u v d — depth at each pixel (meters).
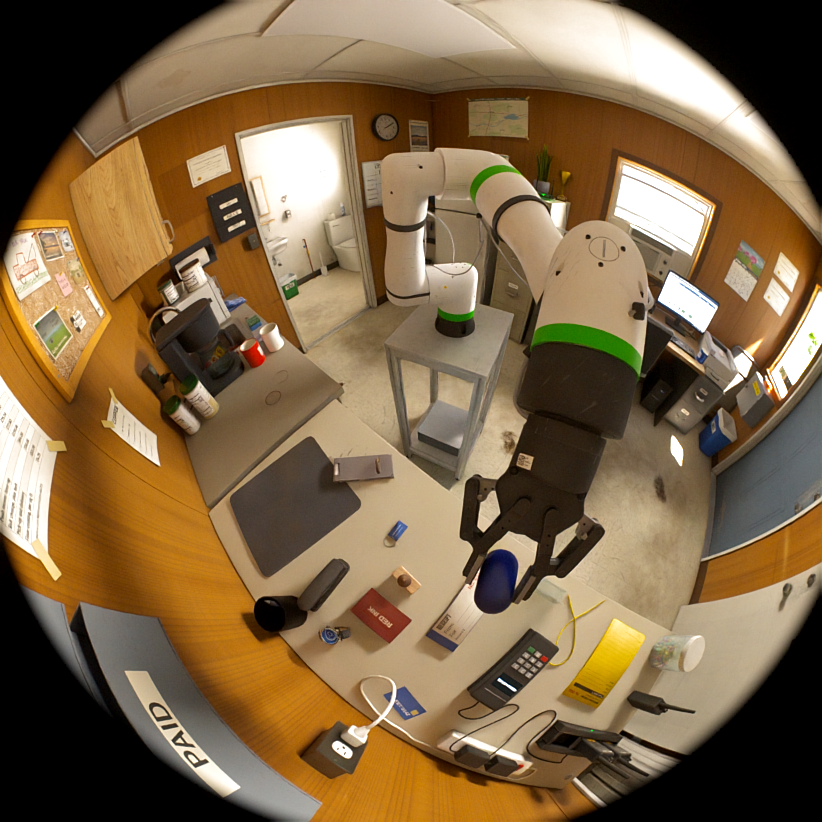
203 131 0.520
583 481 0.160
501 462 1.586
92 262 0.262
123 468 0.265
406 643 0.368
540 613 0.386
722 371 1.038
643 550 1.078
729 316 0.974
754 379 0.825
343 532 0.524
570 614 0.371
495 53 0.463
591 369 0.149
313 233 3.000
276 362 0.906
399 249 0.571
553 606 0.391
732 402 1.195
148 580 0.165
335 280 3.317
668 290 1.249
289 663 0.285
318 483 0.596
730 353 1.037
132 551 0.171
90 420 0.203
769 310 0.556
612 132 0.811
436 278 0.736
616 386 0.144
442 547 0.502
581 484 0.160
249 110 0.624
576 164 1.248
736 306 0.869
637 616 0.317
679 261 1.170
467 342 0.893
